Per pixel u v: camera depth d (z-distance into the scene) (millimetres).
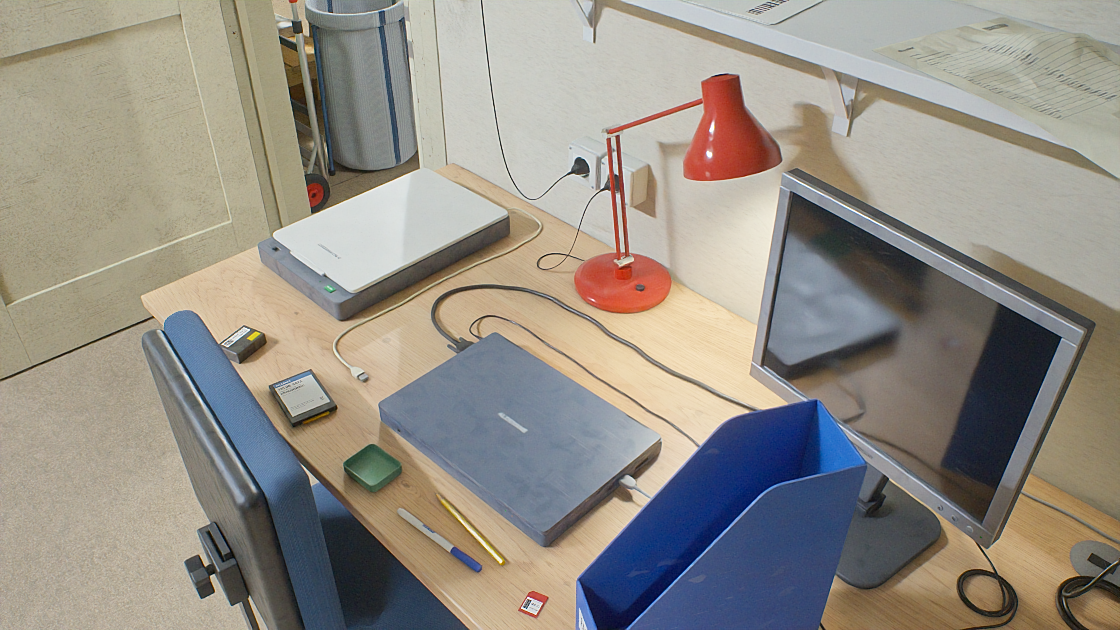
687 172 1226
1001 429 937
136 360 2576
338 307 1491
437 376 1352
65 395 2458
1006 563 1118
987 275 888
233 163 2673
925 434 1026
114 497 2169
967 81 857
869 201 1256
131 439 2325
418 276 1590
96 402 2436
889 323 1010
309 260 1568
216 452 1053
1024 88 847
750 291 1496
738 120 1188
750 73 1309
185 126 2534
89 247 2508
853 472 832
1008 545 1140
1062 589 1080
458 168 1934
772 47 978
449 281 1602
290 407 1330
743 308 1524
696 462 907
